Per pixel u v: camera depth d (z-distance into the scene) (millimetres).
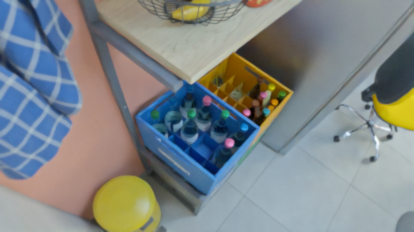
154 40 486
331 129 2090
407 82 1349
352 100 2315
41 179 752
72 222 948
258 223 1587
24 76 407
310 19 973
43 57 403
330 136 2051
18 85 395
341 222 1693
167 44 487
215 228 1522
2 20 314
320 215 1691
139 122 943
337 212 1725
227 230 1530
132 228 1020
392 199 1861
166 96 1005
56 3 445
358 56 955
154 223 1293
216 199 1614
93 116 784
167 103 1070
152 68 478
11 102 395
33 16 387
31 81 418
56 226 732
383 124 2242
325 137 2036
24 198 690
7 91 378
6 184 624
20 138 447
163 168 1134
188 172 1006
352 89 1077
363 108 2292
